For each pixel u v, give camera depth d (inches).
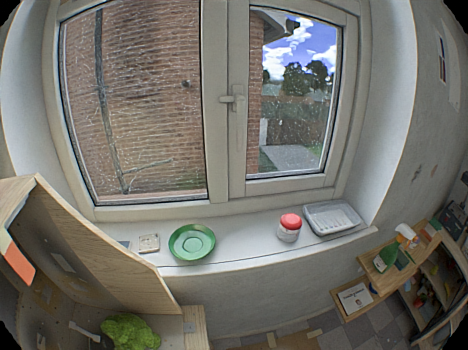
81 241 8.52
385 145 16.12
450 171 21.57
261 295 22.50
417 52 8.37
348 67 15.72
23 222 6.98
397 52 10.94
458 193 25.90
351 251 21.46
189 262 16.22
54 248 8.53
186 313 15.98
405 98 12.05
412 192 18.52
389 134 15.30
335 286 28.74
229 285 19.18
